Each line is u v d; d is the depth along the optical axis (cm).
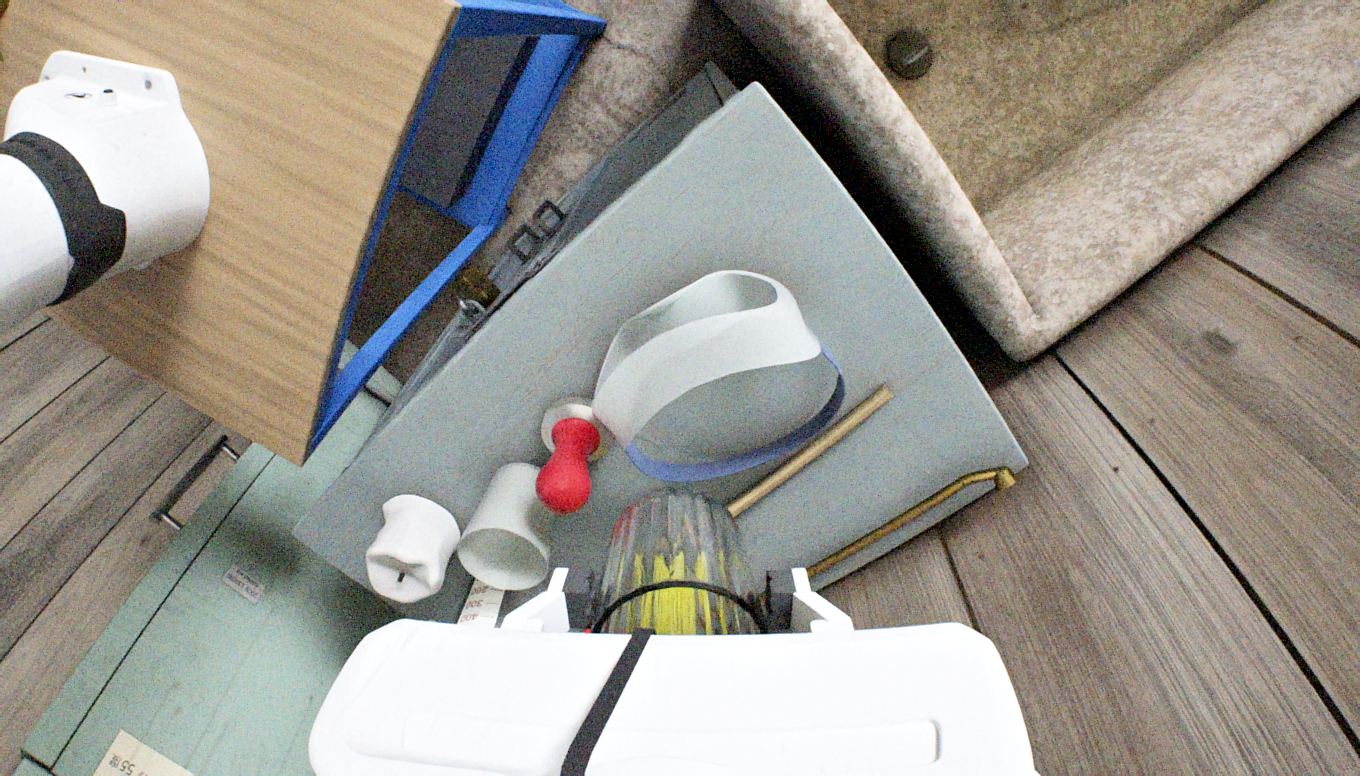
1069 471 47.1
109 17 33.7
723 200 39.1
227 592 83.5
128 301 47.1
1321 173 39.9
